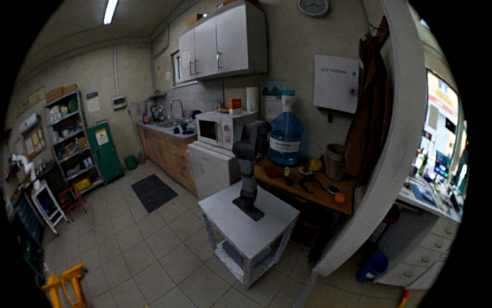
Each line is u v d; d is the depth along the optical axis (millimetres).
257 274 843
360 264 749
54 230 709
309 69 875
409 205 425
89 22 530
